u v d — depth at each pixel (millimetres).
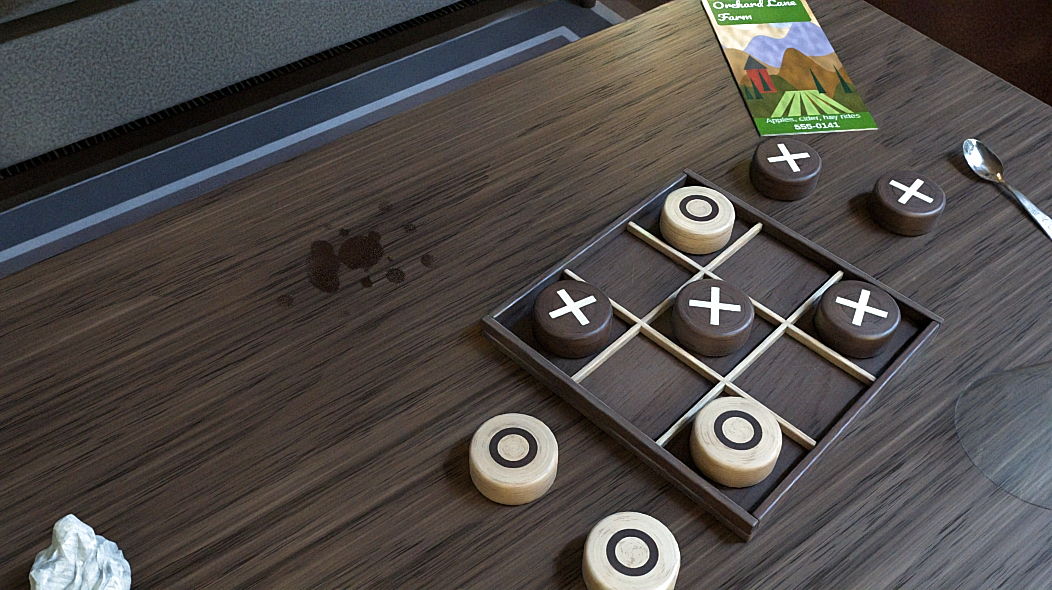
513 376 637
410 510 570
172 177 1383
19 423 604
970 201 763
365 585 538
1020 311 687
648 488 583
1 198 1345
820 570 551
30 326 656
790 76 866
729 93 850
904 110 840
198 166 1400
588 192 759
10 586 533
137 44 1188
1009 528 571
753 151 798
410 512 569
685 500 579
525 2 1713
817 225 741
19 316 661
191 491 575
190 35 1223
